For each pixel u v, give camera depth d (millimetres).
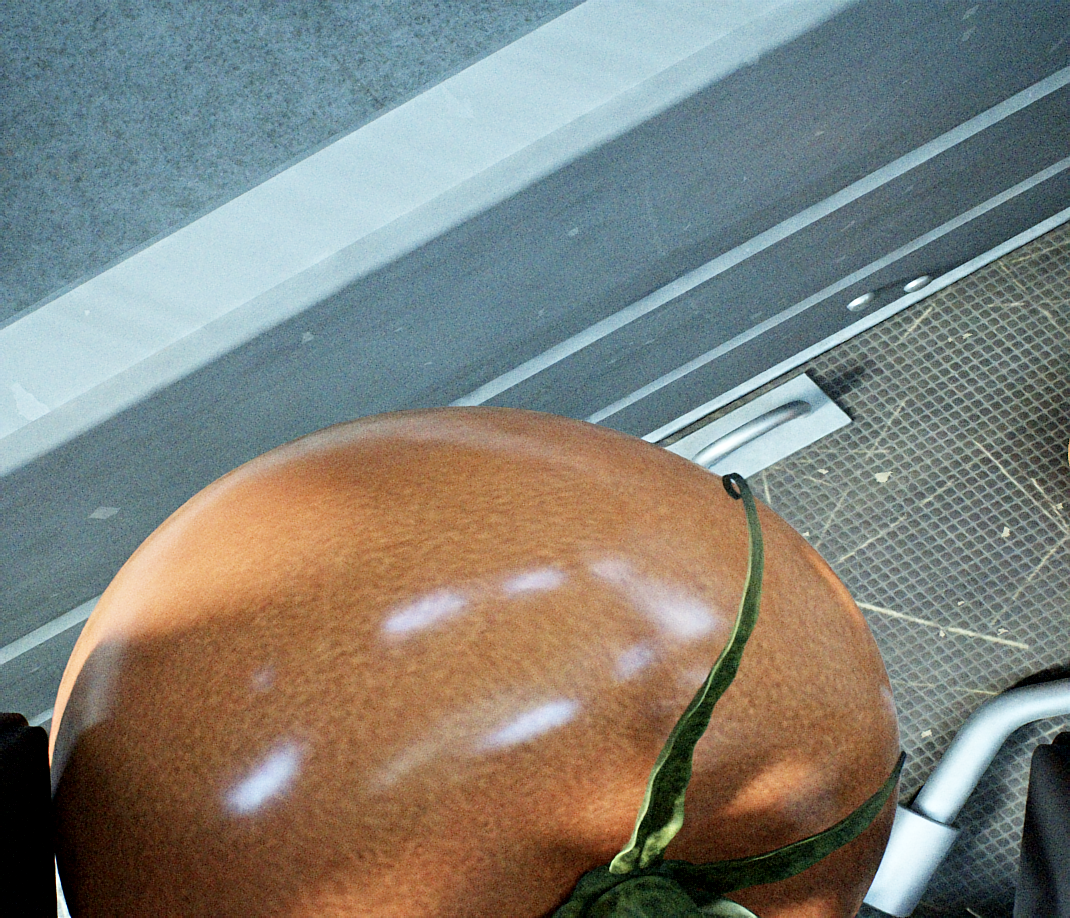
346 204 160
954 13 183
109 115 1139
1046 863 95
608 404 359
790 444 464
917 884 416
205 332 161
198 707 83
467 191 160
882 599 453
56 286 1122
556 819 81
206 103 1128
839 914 99
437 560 85
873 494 459
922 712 446
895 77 198
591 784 81
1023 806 437
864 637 102
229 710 81
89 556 228
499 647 80
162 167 1124
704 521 94
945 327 464
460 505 90
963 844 437
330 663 80
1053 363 457
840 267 337
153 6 1149
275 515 96
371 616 82
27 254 1130
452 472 94
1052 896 93
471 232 168
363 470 98
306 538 90
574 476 94
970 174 306
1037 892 96
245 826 78
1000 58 219
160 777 82
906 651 450
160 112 1133
